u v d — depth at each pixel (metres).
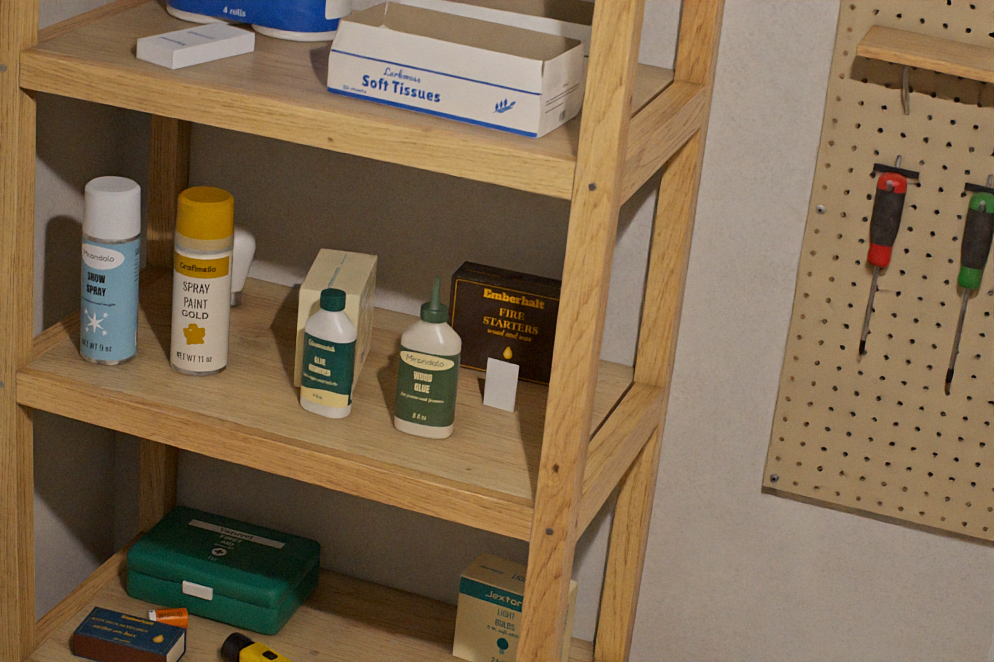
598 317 1.827
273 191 2.353
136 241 2.083
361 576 2.501
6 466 2.128
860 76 2.031
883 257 2.049
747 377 2.222
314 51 2.040
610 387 2.201
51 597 2.480
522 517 1.919
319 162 2.318
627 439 2.084
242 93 1.871
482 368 2.201
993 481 2.133
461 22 1.940
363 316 2.126
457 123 1.847
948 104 2.008
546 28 1.966
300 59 2.006
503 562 2.341
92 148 2.331
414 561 2.465
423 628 2.401
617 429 2.100
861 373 2.172
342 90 1.892
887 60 1.905
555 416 1.868
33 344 2.148
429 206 2.288
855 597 2.269
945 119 2.015
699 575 2.331
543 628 1.955
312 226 2.351
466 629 2.329
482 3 2.095
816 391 2.171
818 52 2.064
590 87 1.742
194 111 1.891
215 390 2.088
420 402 2.017
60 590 2.501
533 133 1.824
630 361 2.266
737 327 2.205
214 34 1.989
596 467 2.010
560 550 1.917
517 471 1.984
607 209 1.777
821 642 2.305
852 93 2.041
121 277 2.082
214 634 2.336
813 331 2.148
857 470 2.186
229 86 1.890
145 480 2.520
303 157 2.323
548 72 1.811
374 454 1.986
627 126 1.772
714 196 2.162
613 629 2.351
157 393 2.066
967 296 2.038
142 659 2.232
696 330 2.224
